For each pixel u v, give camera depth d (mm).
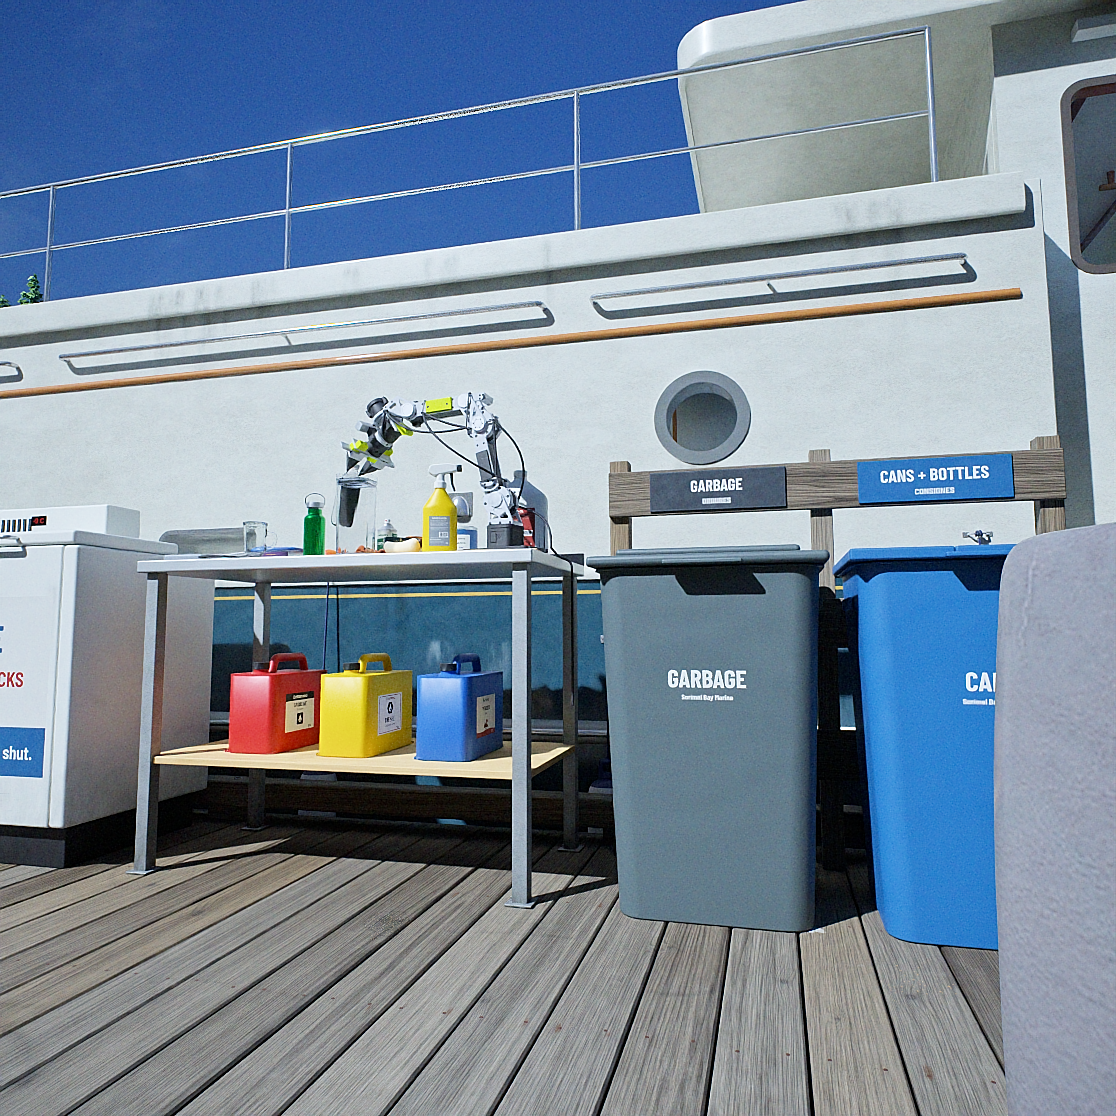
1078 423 2789
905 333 2762
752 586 1823
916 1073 1208
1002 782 409
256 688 2315
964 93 3366
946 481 2214
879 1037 1315
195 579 2782
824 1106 1125
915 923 1704
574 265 3055
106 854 2420
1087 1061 359
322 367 3341
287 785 2794
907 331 2761
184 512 3449
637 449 2965
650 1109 1120
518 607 2021
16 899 2015
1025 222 2697
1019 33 2958
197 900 2005
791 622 1797
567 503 3015
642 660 1878
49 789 2264
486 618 3055
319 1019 1386
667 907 1836
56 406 3681
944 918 1689
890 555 1729
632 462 2966
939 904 1693
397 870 2244
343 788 2739
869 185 4061
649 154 3115
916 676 1726
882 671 1751
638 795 1865
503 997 1464
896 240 2798
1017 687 403
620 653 1894
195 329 3523
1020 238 2696
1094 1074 356
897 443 2736
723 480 2371
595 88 3196
